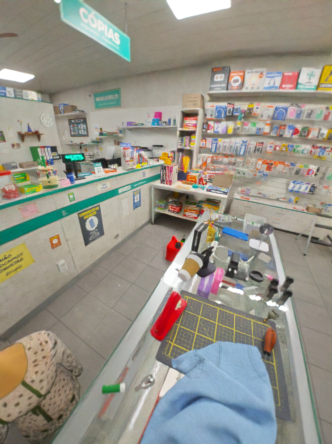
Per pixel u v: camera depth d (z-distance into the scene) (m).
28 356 0.545
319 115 2.058
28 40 1.908
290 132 2.333
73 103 4.441
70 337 1.180
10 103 2.158
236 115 2.703
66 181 1.289
